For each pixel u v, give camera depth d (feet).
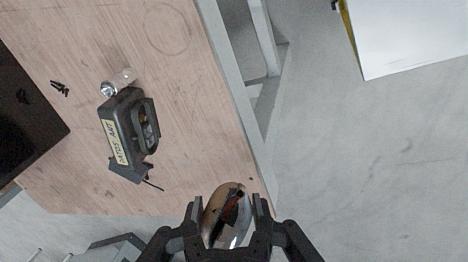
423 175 4.411
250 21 3.685
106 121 1.215
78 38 1.304
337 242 6.057
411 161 4.315
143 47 1.237
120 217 8.135
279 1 3.441
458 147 3.965
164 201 1.963
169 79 1.305
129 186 1.969
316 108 4.205
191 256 0.557
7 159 1.398
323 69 3.810
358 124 4.176
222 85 1.245
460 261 5.371
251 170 1.529
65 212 2.532
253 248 0.573
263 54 2.698
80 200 2.306
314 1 3.336
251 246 0.578
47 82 1.545
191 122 1.433
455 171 4.212
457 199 4.513
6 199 5.863
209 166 1.604
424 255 5.547
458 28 1.270
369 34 1.385
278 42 3.753
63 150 1.918
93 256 8.222
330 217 5.622
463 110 3.635
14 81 1.473
